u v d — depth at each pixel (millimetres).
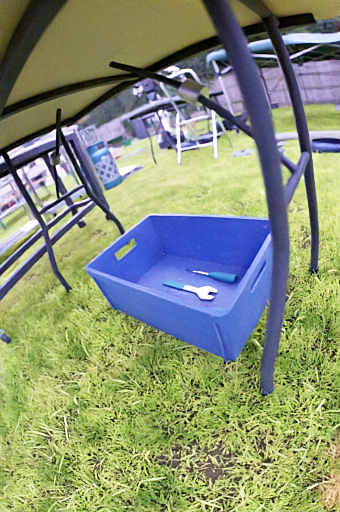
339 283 535
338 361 358
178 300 454
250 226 617
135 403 460
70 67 320
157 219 864
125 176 2722
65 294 1024
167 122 3642
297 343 449
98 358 622
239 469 291
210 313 398
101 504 281
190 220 758
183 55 443
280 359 422
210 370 489
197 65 6775
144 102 9538
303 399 348
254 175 1386
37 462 372
